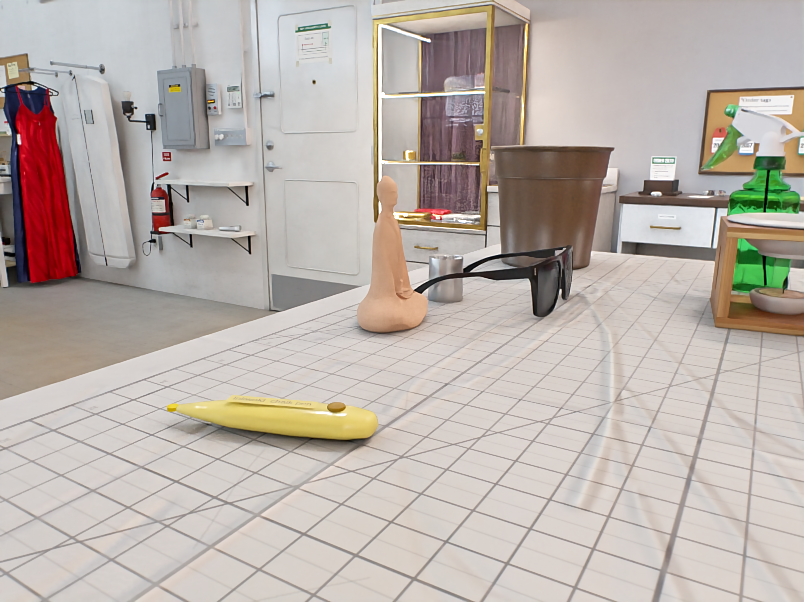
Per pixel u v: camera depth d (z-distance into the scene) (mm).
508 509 261
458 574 220
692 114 2729
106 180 4747
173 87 4219
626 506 263
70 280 5343
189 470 292
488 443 321
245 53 3995
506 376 418
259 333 516
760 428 338
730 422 346
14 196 4859
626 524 250
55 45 5032
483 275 566
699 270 809
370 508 262
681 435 330
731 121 2641
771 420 349
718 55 2632
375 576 219
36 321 4036
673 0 2678
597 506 263
